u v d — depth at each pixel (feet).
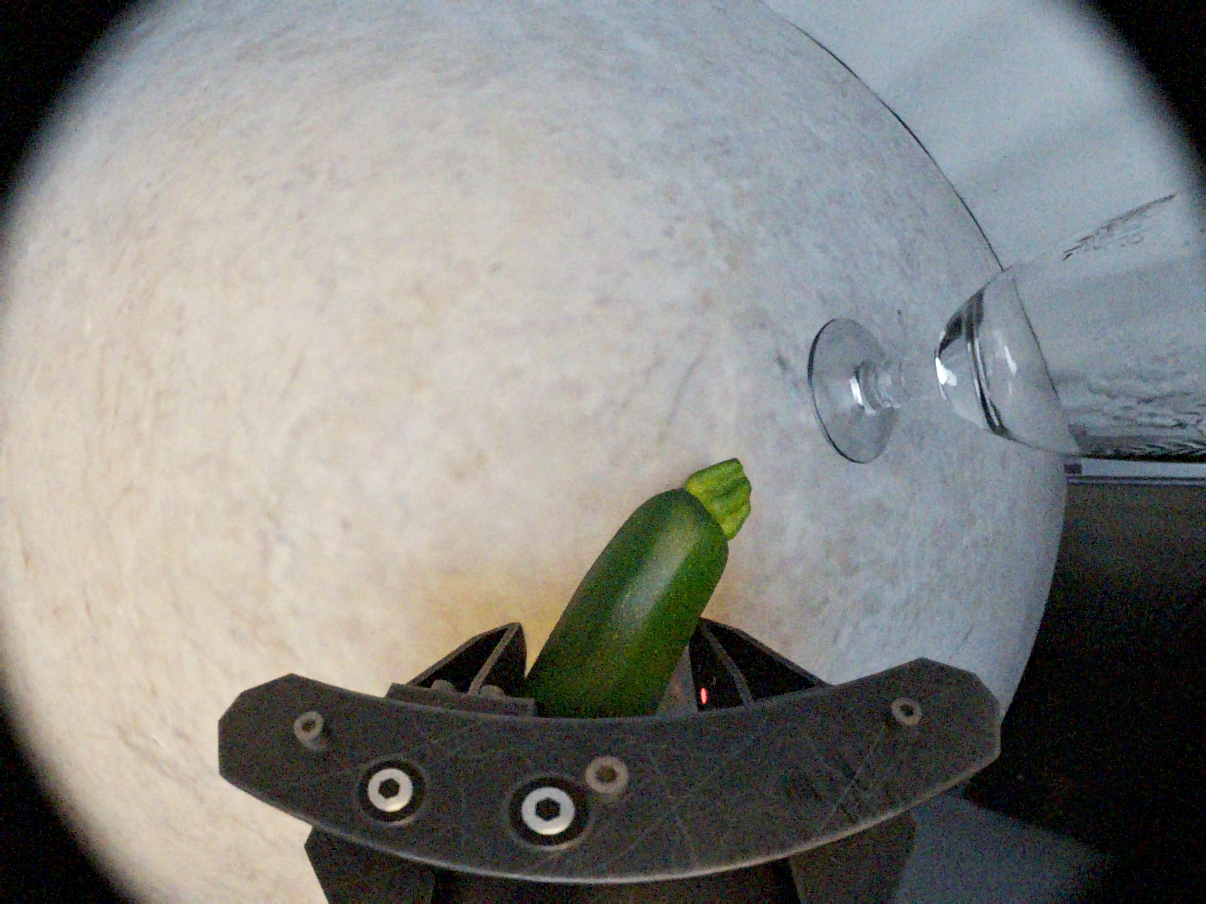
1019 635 0.925
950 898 0.259
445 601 0.357
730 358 0.456
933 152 0.738
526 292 0.387
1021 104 0.375
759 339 0.470
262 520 0.299
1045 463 0.977
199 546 0.268
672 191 0.441
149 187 0.207
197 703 0.240
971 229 0.795
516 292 0.384
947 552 0.625
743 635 0.296
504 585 0.375
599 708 0.271
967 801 0.527
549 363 0.393
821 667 0.503
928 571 0.598
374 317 0.340
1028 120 0.392
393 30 0.315
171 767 0.198
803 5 0.523
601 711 0.270
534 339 0.389
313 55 0.277
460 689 0.281
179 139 0.214
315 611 0.314
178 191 0.231
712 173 0.462
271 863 0.227
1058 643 3.992
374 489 0.340
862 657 0.536
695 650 0.328
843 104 0.606
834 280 0.523
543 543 0.388
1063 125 0.316
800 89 0.556
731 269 0.462
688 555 0.304
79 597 0.173
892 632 0.563
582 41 0.409
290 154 0.291
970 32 0.311
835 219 0.537
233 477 0.288
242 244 0.282
